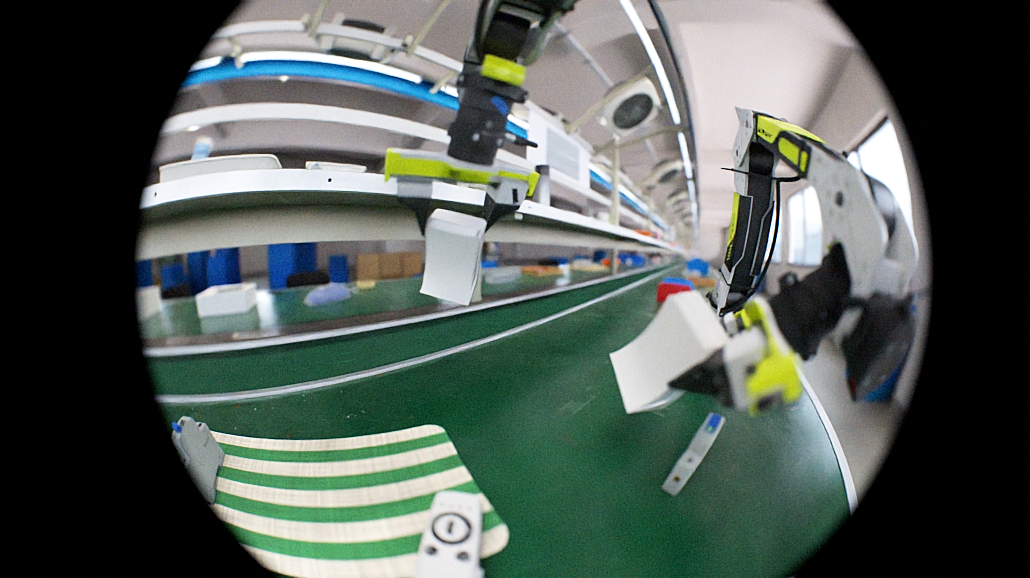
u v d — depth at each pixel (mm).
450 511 101
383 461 144
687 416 227
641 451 185
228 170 106
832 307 62
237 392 97
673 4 637
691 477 130
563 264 8262
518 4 110
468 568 54
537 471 170
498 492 141
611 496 133
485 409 267
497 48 146
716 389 120
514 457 188
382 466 138
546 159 1049
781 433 123
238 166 123
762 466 97
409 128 539
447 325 571
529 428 236
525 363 404
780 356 72
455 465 165
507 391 313
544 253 16604
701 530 65
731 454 137
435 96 1079
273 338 273
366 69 696
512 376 357
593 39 1301
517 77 160
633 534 86
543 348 472
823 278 73
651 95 929
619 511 114
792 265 3060
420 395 275
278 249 1948
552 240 1080
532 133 951
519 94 184
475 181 223
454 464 167
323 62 480
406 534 75
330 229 400
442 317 630
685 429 203
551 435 224
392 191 345
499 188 259
